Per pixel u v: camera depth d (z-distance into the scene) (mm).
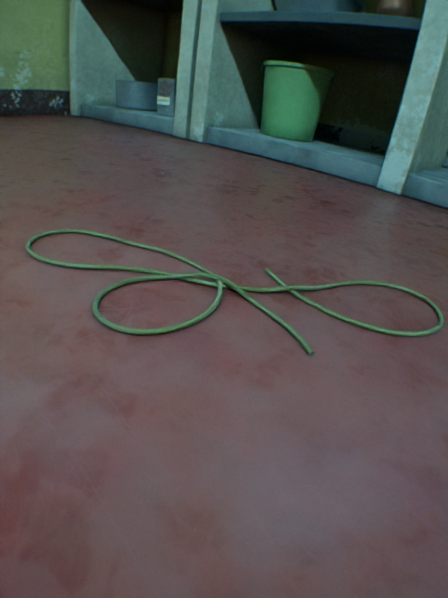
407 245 535
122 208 509
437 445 203
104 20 1573
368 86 1325
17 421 181
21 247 361
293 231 517
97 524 143
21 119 1420
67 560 128
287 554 142
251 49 1231
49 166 691
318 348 275
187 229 467
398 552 146
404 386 247
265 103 1189
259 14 974
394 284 389
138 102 1617
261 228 510
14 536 132
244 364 247
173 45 1856
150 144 1090
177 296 315
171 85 1406
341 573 137
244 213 564
